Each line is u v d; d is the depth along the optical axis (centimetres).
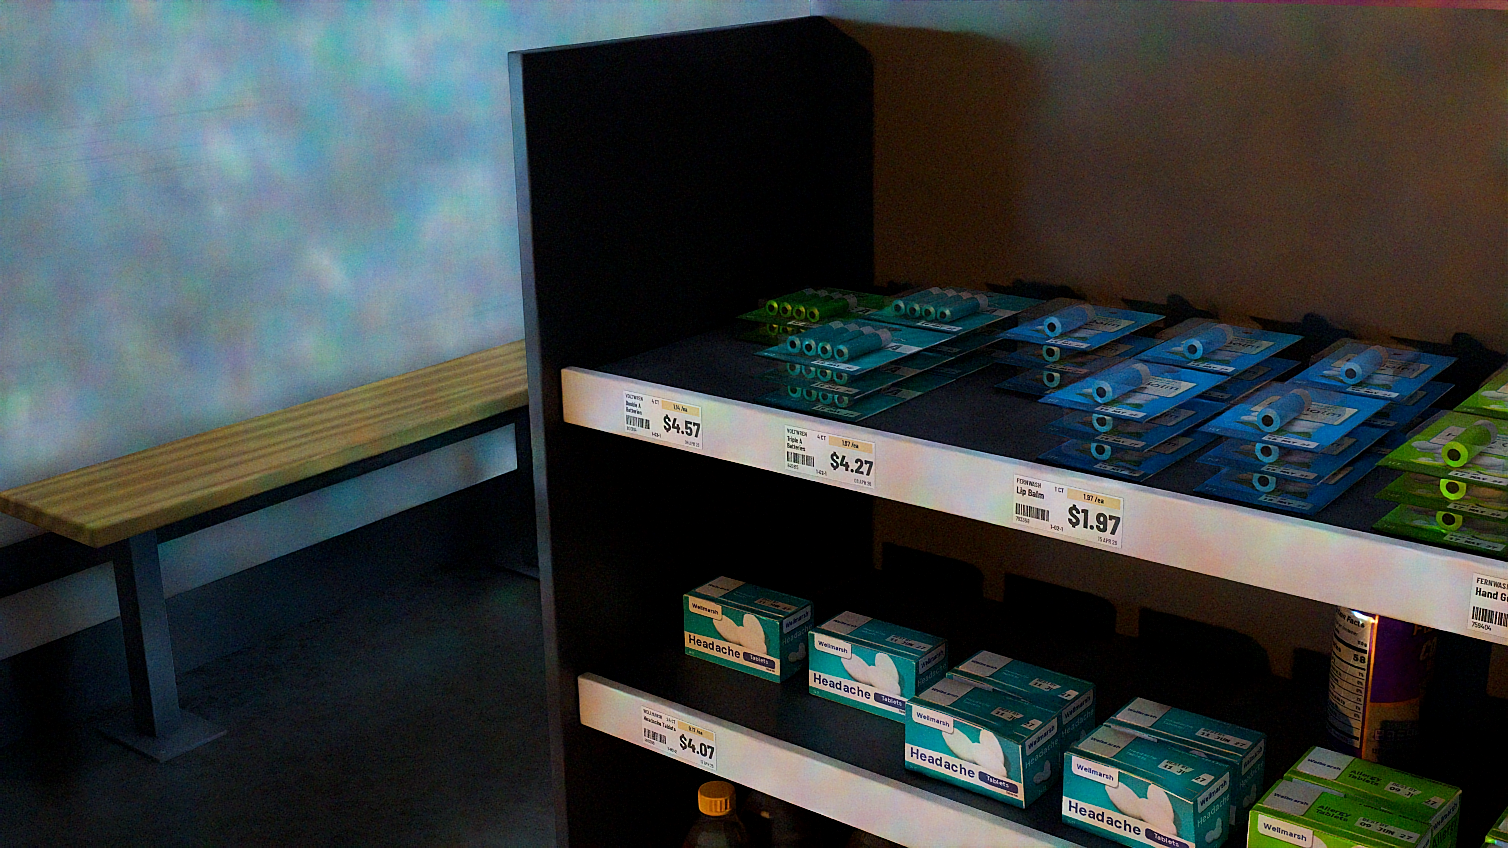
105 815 265.2
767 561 146.5
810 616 130.9
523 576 353.9
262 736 289.1
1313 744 118.7
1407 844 96.7
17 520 282.5
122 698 303.7
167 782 274.7
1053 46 127.6
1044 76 128.6
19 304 276.4
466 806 265.8
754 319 131.1
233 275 307.4
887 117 138.2
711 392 118.5
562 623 127.1
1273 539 91.2
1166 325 127.5
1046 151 130.1
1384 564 87.8
